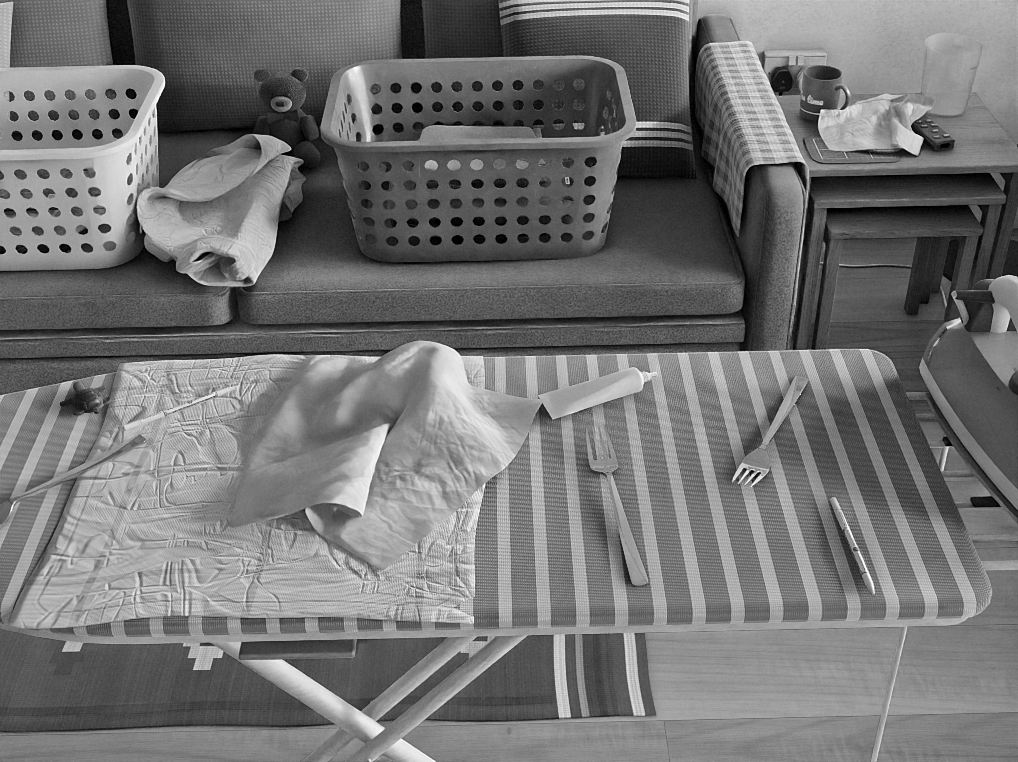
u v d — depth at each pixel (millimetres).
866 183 2694
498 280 2435
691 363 1376
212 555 1150
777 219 2341
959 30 3112
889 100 2771
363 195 2367
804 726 2113
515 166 2324
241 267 2373
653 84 2666
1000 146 2676
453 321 2501
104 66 2585
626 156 2679
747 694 2169
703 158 2843
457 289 2423
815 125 2771
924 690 2169
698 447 1262
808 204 2723
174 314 2435
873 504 1191
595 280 2432
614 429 1287
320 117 2881
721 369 1366
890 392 1329
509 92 2607
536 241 2433
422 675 1432
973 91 3202
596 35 2662
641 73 2663
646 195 2669
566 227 2414
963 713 2129
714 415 1302
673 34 2695
